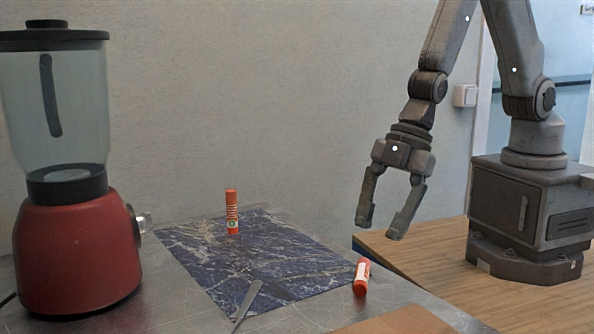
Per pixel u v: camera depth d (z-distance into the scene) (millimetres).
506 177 914
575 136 4581
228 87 1011
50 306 591
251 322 597
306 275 714
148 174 959
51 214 581
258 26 1018
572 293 852
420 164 652
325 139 1184
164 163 972
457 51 689
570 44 4177
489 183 953
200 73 971
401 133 666
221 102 1010
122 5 861
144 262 765
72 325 592
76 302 595
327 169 1209
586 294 847
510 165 912
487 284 891
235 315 610
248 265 749
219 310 625
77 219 588
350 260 765
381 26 1201
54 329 583
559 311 795
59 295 588
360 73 1198
